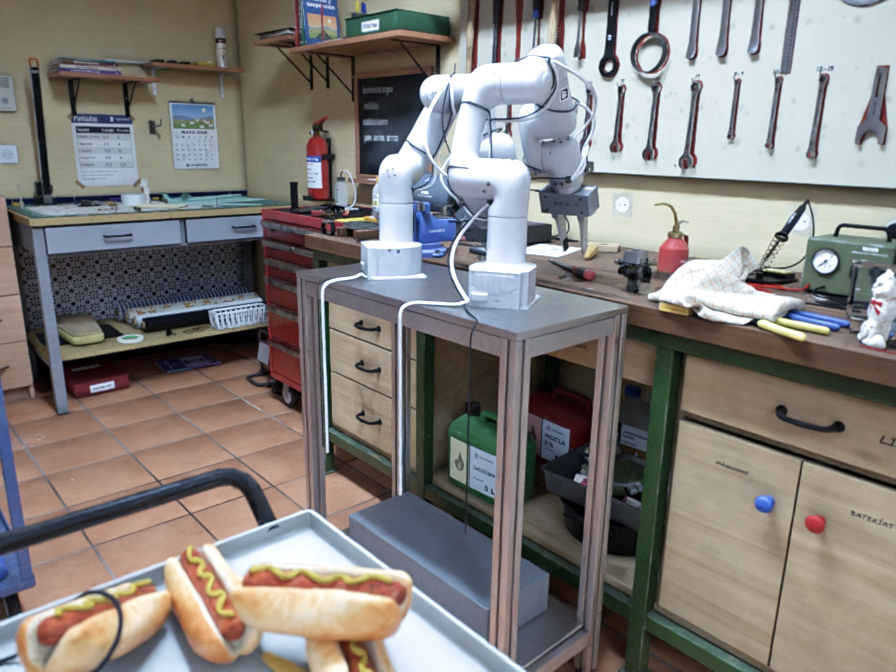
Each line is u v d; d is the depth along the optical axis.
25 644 0.516
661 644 1.770
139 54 3.677
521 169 1.348
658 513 1.536
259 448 2.845
